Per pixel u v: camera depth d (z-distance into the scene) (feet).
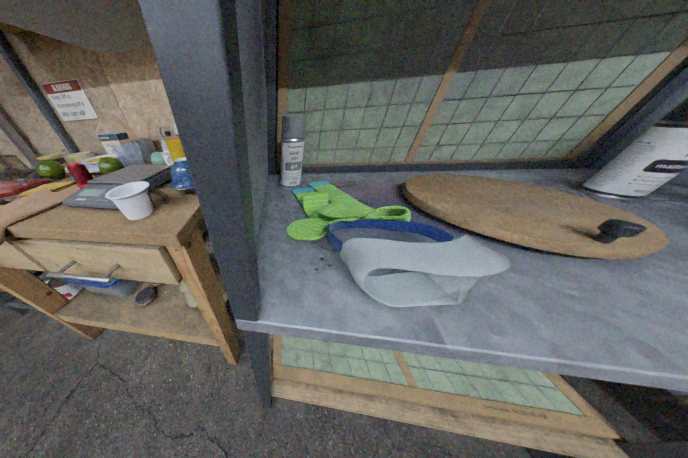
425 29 1.205
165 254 1.078
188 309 2.345
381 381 1.648
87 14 0.257
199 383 2.409
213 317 1.605
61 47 2.067
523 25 1.132
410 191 1.166
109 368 2.629
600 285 0.630
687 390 0.451
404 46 1.263
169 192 1.391
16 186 1.684
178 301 2.457
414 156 1.677
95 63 2.113
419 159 1.695
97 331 3.029
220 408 2.191
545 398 1.486
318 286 0.708
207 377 2.458
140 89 2.209
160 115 2.362
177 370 2.550
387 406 1.560
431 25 1.190
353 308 0.623
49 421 2.200
